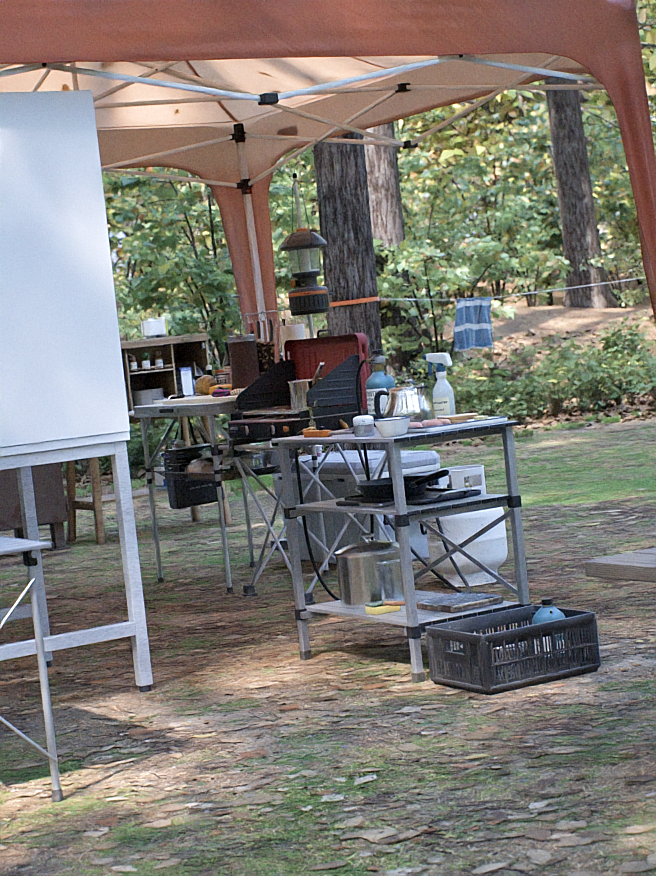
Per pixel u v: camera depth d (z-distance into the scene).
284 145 9.050
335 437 5.858
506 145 33.790
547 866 3.590
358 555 5.956
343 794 4.311
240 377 8.172
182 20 5.839
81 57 5.651
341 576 6.015
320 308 7.974
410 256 19.588
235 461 7.757
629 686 5.179
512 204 32.191
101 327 5.788
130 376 11.146
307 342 7.905
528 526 9.245
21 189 5.657
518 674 5.307
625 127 6.690
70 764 4.934
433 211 30.179
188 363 11.045
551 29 6.540
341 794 4.308
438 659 5.461
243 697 5.603
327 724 5.094
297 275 7.988
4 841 4.206
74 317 5.742
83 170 5.761
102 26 5.699
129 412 10.618
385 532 7.749
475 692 5.316
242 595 7.823
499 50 6.429
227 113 9.195
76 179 5.749
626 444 13.822
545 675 5.345
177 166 9.192
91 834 4.183
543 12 6.530
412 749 4.683
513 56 7.428
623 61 6.696
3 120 5.629
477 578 7.432
